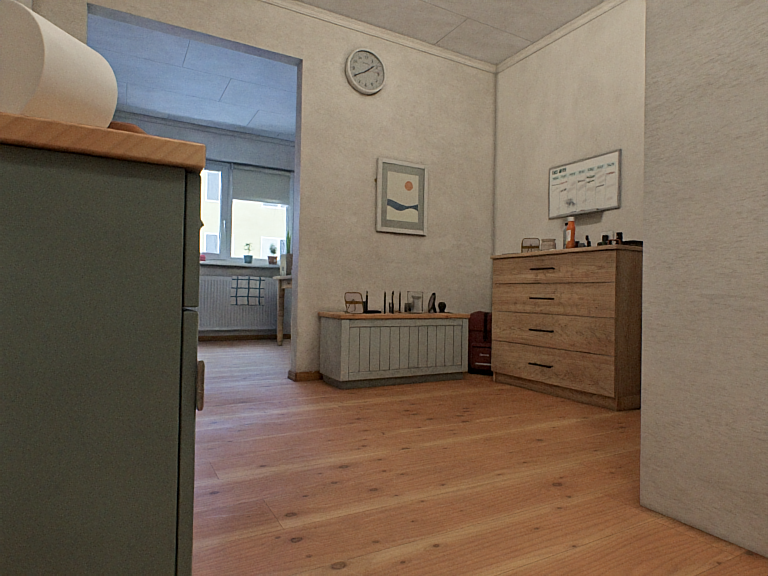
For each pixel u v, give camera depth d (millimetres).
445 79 3708
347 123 3305
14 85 488
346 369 2867
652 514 1290
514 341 3068
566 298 2720
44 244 472
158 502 521
